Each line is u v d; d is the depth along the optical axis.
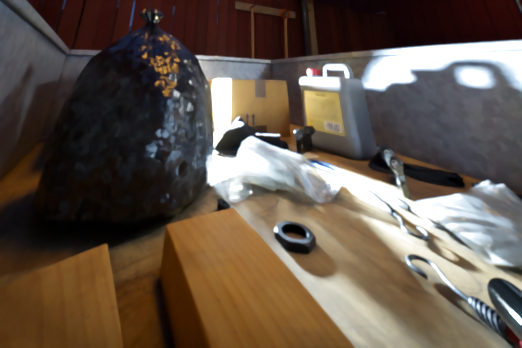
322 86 0.846
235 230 0.298
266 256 0.262
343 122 0.775
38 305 0.226
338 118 0.788
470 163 0.722
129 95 0.419
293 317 0.207
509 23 2.984
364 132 0.781
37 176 0.624
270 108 0.987
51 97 0.972
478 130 0.714
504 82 0.687
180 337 0.227
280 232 0.358
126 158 0.372
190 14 2.456
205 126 0.470
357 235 0.386
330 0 5.092
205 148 0.455
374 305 0.282
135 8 2.231
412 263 0.348
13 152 0.659
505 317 0.219
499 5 3.064
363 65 0.992
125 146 0.380
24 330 0.209
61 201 0.381
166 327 0.250
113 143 0.389
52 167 0.410
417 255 0.346
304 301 0.219
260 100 0.981
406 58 0.868
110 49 0.510
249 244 0.277
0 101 0.470
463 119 0.739
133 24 2.187
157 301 0.273
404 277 0.323
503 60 0.693
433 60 0.806
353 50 3.409
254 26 2.774
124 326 0.253
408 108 0.846
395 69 0.892
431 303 0.297
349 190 0.531
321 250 0.347
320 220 0.413
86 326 0.205
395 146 0.868
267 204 0.449
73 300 0.225
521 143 0.659
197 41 2.411
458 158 0.741
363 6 4.428
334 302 0.279
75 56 1.078
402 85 0.868
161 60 0.473
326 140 0.804
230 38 2.590
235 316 0.205
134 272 0.308
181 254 0.263
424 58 0.826
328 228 0.394
